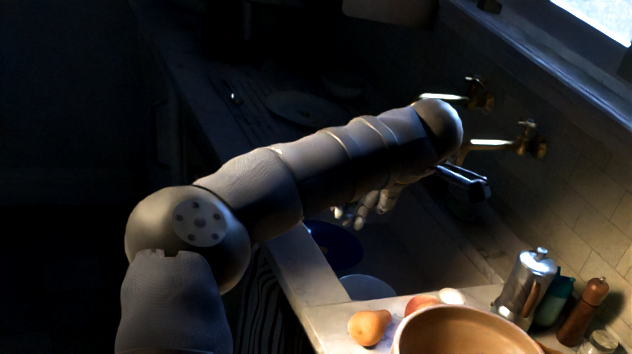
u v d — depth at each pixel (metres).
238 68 1.802
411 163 0.591
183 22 1.943
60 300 2.028
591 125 1.183
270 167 0.480
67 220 2.340
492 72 1.418
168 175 1.987
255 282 1.543
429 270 1.628
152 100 1.996
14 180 2.240
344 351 1.028
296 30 2.042
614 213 1.188
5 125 2.114
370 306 1.143
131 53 2.155
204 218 0.430
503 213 1.474
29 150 2.212
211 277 0.426
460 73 1.521
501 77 1.395
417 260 1.671
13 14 1.905
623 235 1.179
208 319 0.418
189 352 0.401
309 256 1.202
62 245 2.228
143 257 0.416
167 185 2.034
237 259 0.453
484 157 1.498
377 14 1.474
